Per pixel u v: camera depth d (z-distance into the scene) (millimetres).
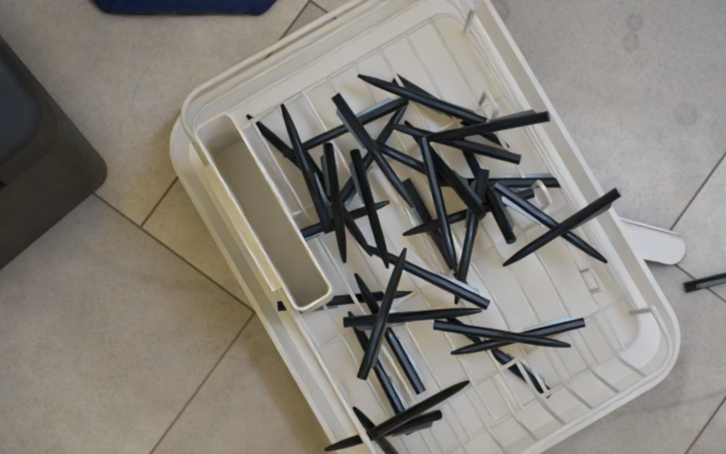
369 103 1942
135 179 1979
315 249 1931
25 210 1771
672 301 1970
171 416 1961
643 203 1978
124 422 1961
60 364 1965
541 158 1919
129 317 1969
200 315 1969
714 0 1993
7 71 1509
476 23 1857
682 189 1979
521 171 1915
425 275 1862
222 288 1971
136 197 1978
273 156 1916
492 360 1901
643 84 1986
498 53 1946
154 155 1981
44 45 1989
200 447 1959
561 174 1861
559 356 1901
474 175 1890
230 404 1962
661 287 1971
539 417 1919
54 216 1922
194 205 1977
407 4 1947
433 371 1891
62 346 1966
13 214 1744
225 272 1972
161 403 1962
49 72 1987
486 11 1932
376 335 1859
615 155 1981
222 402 1962
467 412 1920
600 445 1960
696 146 1982
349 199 1913
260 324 1968
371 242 1932
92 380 1964
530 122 1849
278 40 1990
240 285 1971
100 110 1984
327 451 1815
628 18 1991
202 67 1987
